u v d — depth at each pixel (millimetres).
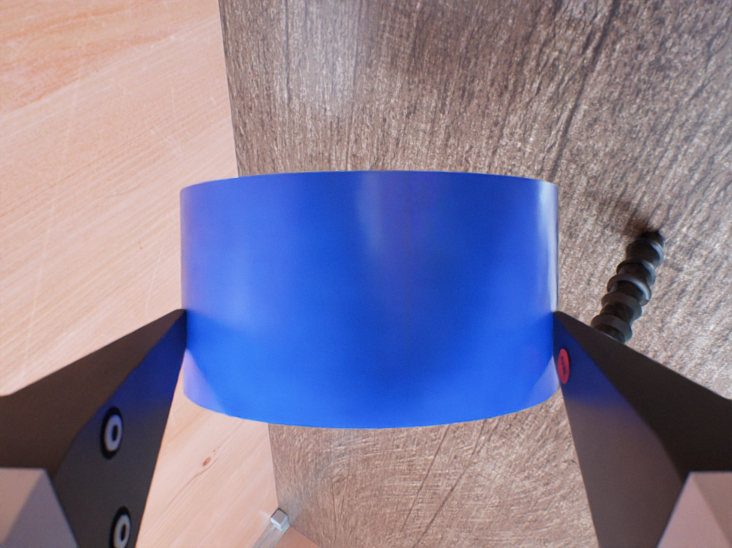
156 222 349
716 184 224
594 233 268
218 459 579
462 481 479
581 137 244
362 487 606
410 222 111
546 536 457
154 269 366
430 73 266
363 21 269
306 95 317
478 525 511
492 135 267
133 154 309
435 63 261
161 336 120
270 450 694
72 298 318
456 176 113
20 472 75
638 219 251
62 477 80
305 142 340
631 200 248
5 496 72
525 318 123
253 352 117
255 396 117
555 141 251
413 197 111
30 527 72
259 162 375
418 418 112
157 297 382
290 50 304
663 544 83
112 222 319
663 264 258
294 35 296
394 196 111
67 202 287
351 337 111
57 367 332
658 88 215
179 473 521
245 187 117
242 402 118
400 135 297
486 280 117
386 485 569
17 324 294
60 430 85
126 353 112
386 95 287
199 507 592
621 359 111
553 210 135
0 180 251
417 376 112
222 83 343
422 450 485
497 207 118
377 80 284
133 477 105
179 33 299
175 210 358
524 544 485
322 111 317
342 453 581
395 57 271
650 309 276
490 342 117
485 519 497
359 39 276
